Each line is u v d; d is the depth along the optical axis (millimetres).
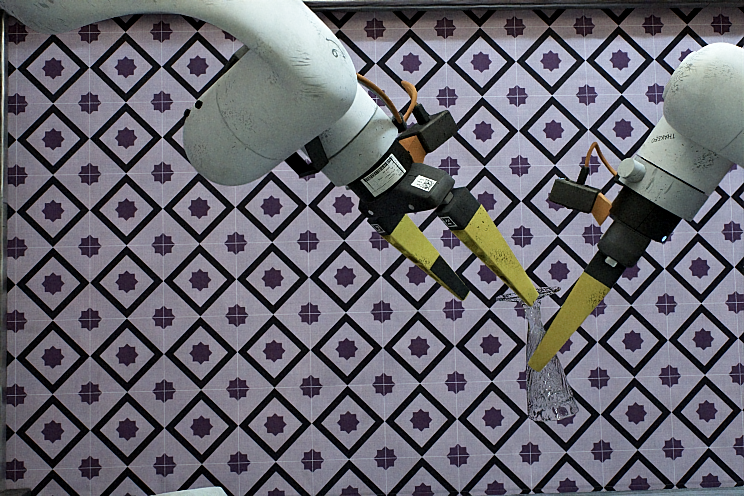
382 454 993
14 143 1002
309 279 1004
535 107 1029
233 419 989
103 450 981
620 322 1014
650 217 569
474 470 996
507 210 1019
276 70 387
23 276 992
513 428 1001
